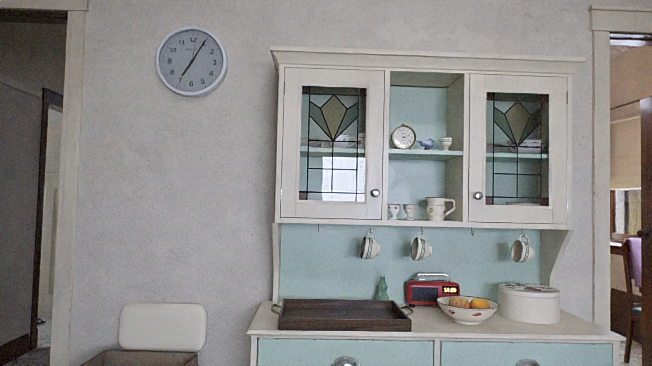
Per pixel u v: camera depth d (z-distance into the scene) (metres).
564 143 1.717
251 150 1.938
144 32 1.945
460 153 1.708
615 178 5.020
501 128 1.717
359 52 1.673
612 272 4.907
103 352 1.713
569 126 1.722
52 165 4.777
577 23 2.010
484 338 1.475
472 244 1.912
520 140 1.718
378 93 1.702
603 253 1.951
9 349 3.414
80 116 1.911
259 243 1.922
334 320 1.466
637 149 4.692
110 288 1.894
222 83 1.946
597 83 1.982
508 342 1.489
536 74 1.726
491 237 1.915
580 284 1.960
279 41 1.962
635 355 3.949
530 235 1.921
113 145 1.920
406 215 1.916
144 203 1.914
